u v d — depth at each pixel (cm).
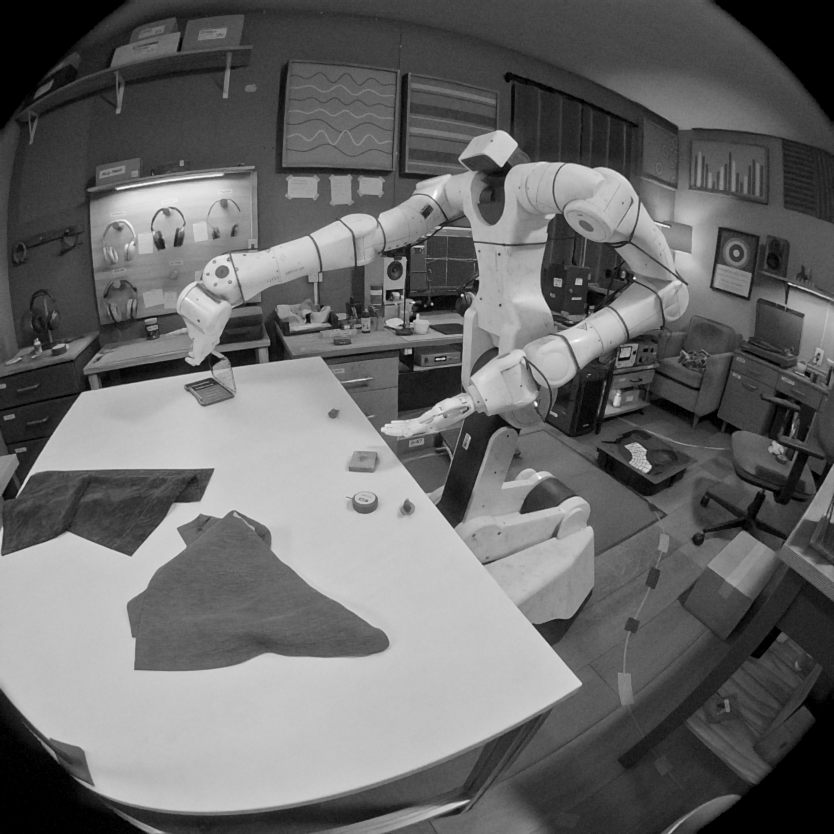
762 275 239.0
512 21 147.6
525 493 130.3
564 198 60.2
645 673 105.3
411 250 193.0
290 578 49.2
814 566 37.9
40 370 121.5
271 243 186.8
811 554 40.2
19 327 138.3
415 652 42.2
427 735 32.7
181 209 157.6
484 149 67.7
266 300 197.5
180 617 41.5
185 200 156.7
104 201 137.5
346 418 95.5
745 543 127.0
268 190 174.8
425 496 69.8
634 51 149.2
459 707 35.7
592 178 56.5
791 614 43.1
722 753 51.9
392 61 167.7
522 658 41.3
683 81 165.6
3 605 33.2
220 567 47.5
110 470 68.6
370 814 68.6
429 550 57.9
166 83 127.0
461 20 153.1
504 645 43.1
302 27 140.5
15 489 65.9
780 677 65.3
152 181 138.7
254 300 191.9
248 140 159.6
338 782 27.3
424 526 62.7
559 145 222.5
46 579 41.5
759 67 93.5
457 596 50.1
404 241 88.5
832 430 116.7
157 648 37.2
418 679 38.9
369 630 41.9
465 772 81.3
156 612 41.2
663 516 180.9
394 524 62.9
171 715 30.2
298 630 40.7
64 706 25.0
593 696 100.7
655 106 228.2
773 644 76.9
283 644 39.9
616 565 153.2
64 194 126.6
